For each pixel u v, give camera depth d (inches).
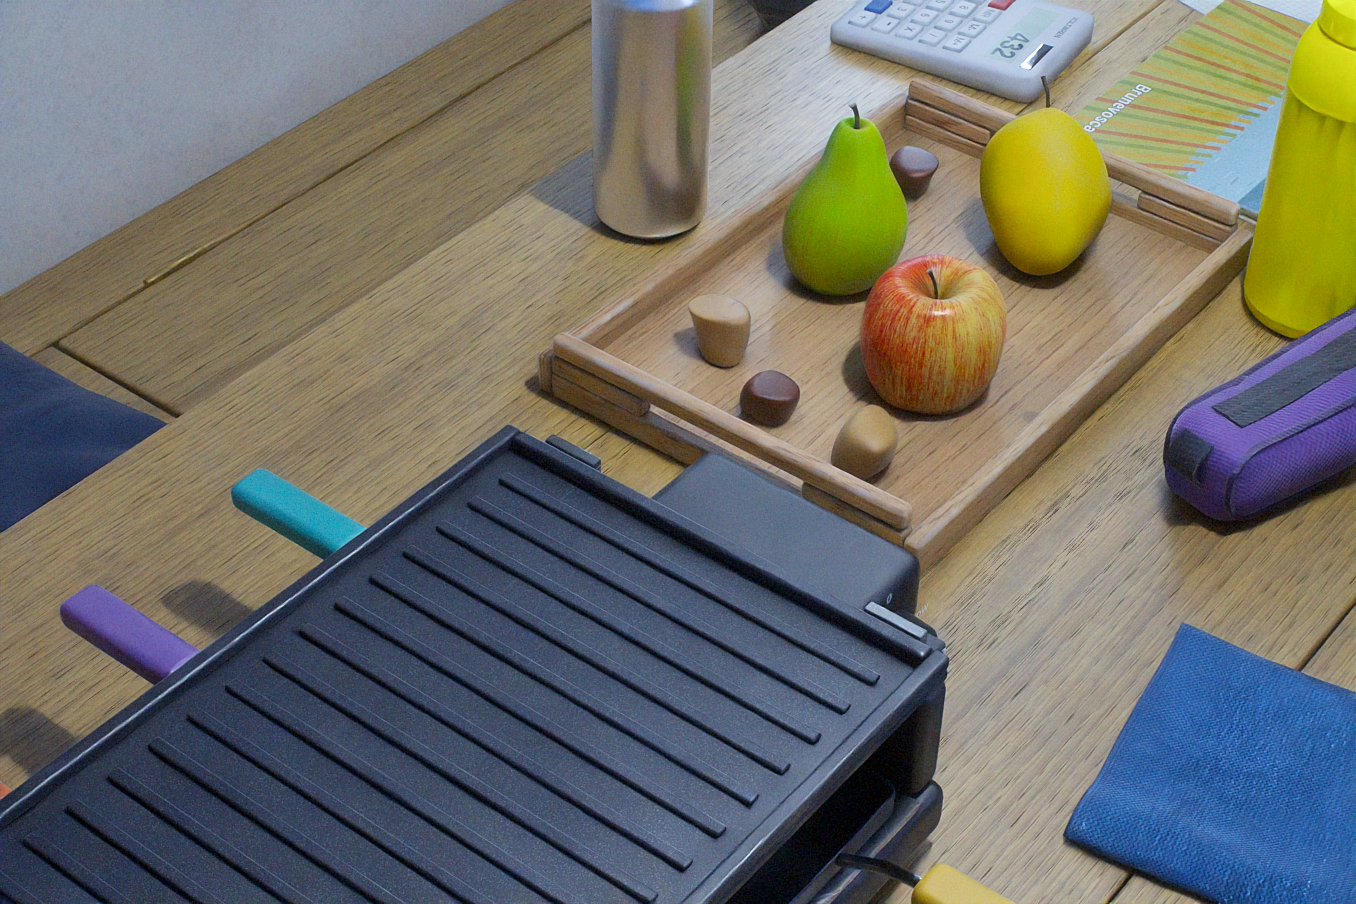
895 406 47.83
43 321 69.17
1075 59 59.29
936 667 36.11
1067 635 43.27
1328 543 45.33
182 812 33.86
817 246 49.71
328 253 72.05
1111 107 56.86
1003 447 45.95
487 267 51.97
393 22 79.68
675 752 34.90
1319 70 46.51
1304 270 48.98
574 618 37.21
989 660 42.74
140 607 43.49
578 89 79.67
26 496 56.51
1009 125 50.89
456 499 39.37
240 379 48.77
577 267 52.02
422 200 74.36
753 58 59.09
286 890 32.78
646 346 49.45
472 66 80.73
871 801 37.82
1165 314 49.39
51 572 44.18
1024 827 39.69
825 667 36.45
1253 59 58.70
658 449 47.11
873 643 36.87
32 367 61.49
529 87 79.72
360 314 50.56
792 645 36.81
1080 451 47.36
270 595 43.78
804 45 59.62
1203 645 42.63
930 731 37.42
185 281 70.82
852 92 57.90
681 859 33.32
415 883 33.04
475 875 33.17
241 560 44.51
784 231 50.60
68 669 42.22
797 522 40.35
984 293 46.81
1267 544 45.29
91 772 34.55
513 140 77.14
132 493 45.95
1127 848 38.92
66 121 69.56
